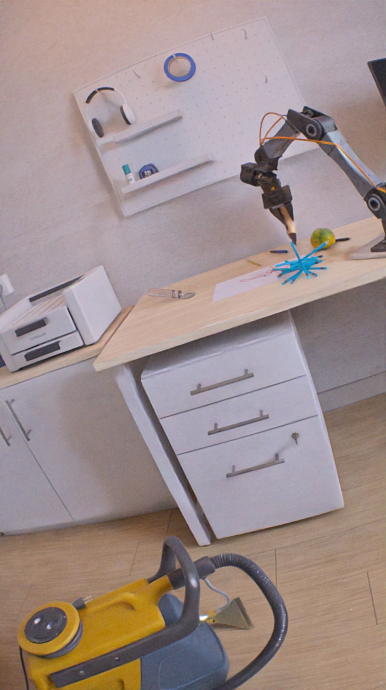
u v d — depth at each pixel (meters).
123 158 1.692
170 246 1.824
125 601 0.944
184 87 1.565
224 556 0.948
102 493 1.738
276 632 0.907
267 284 1.320
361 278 1.089
